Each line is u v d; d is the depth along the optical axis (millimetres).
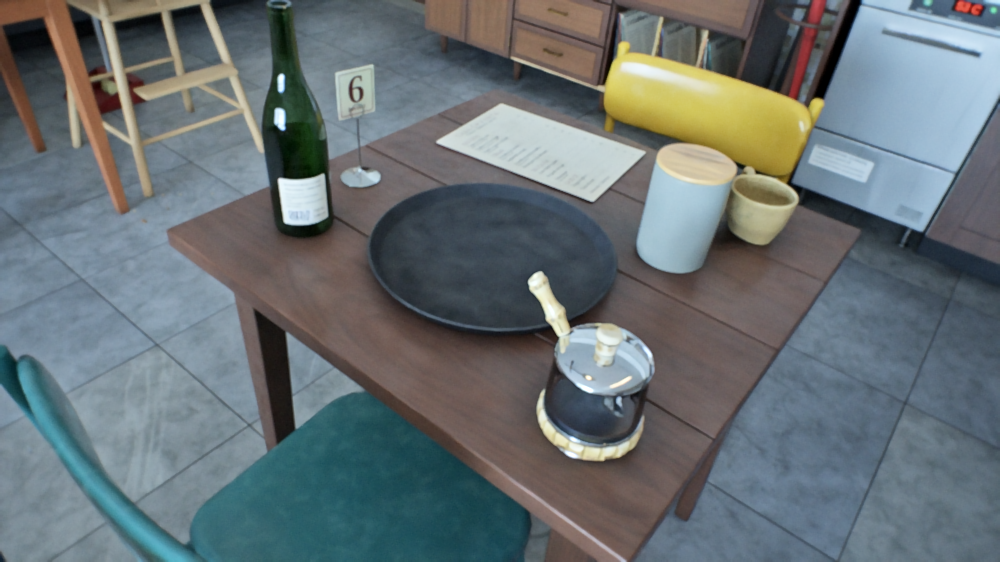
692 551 1429
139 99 2889
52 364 1712
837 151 2363
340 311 807
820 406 1782
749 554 1432
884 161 2282
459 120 1238
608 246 922
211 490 1463
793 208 942
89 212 2242
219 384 1699
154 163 2516
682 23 2887
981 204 2149
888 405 1802
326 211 911
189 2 2250
